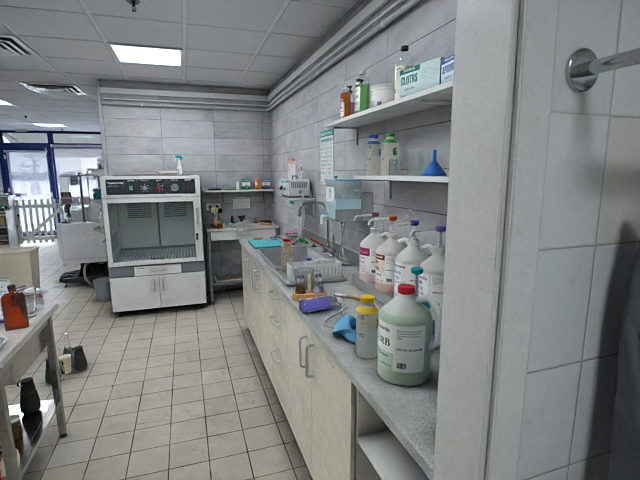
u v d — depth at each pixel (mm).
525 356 605
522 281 578
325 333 1545
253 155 5046
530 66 522
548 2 515
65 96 5314
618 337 689
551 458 683
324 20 2726
